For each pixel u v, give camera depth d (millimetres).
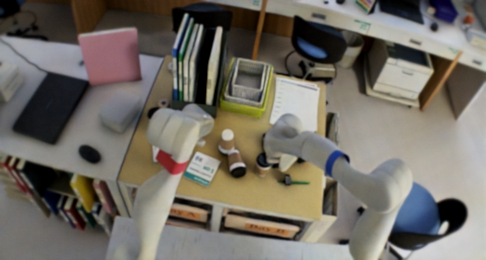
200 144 1292
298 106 1785
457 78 3216
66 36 3183
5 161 1572
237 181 1521
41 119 1541
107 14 3415
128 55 1629
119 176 1465
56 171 1853
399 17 2582
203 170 1520
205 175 1507
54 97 1621
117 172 1479
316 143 867
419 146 2916
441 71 2832
